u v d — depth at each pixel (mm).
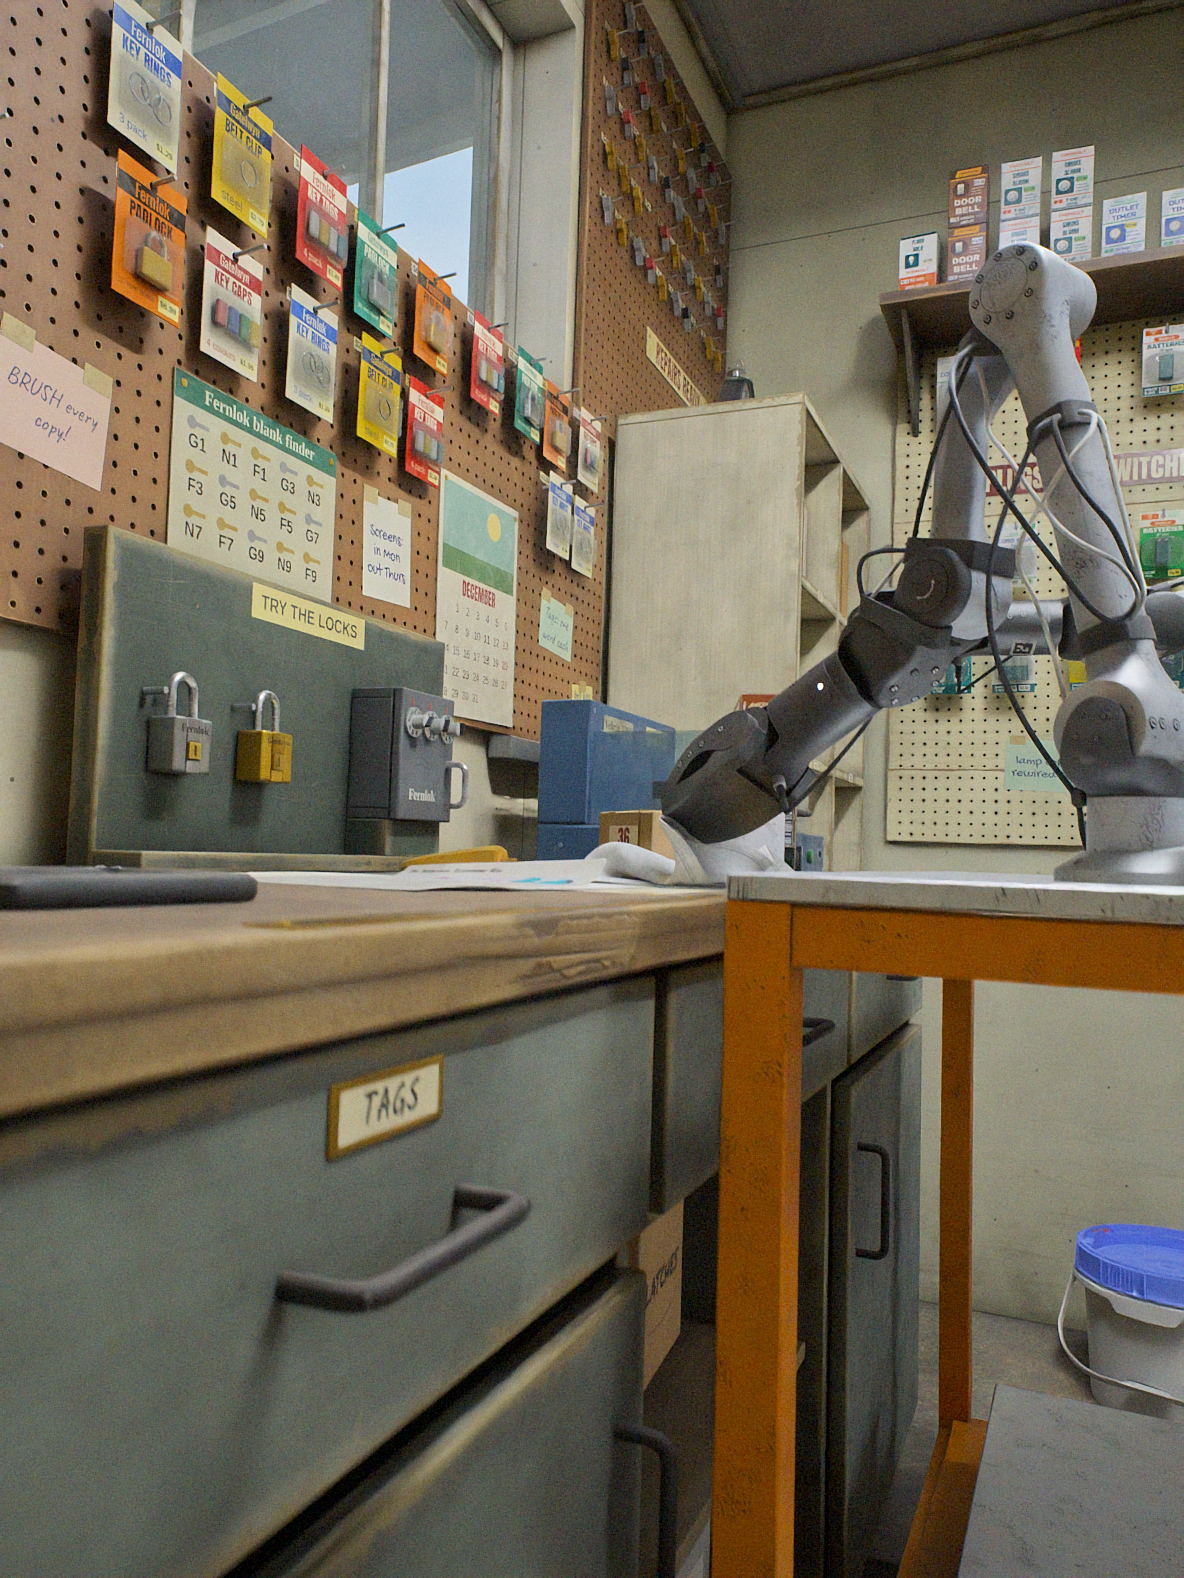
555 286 2101
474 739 1794
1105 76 2623
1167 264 2321
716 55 2712
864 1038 1421
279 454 1326
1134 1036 2477
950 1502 1386
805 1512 1316
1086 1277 2162
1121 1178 2471
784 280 2878
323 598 1403
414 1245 481
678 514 2192
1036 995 2555
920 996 1875
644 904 707
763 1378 666
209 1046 356
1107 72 2622
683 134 2597
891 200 2789
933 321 2580
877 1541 1693
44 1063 301
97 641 1030
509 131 2147
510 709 1853
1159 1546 1137
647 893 881
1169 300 2464
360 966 429
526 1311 577
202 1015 353
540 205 2123
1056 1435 1343
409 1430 796
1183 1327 2037
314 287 1389
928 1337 2413
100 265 1096
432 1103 489
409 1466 494
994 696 2611
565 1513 622
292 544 1349
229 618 1175
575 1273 631
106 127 1109
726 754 1035
